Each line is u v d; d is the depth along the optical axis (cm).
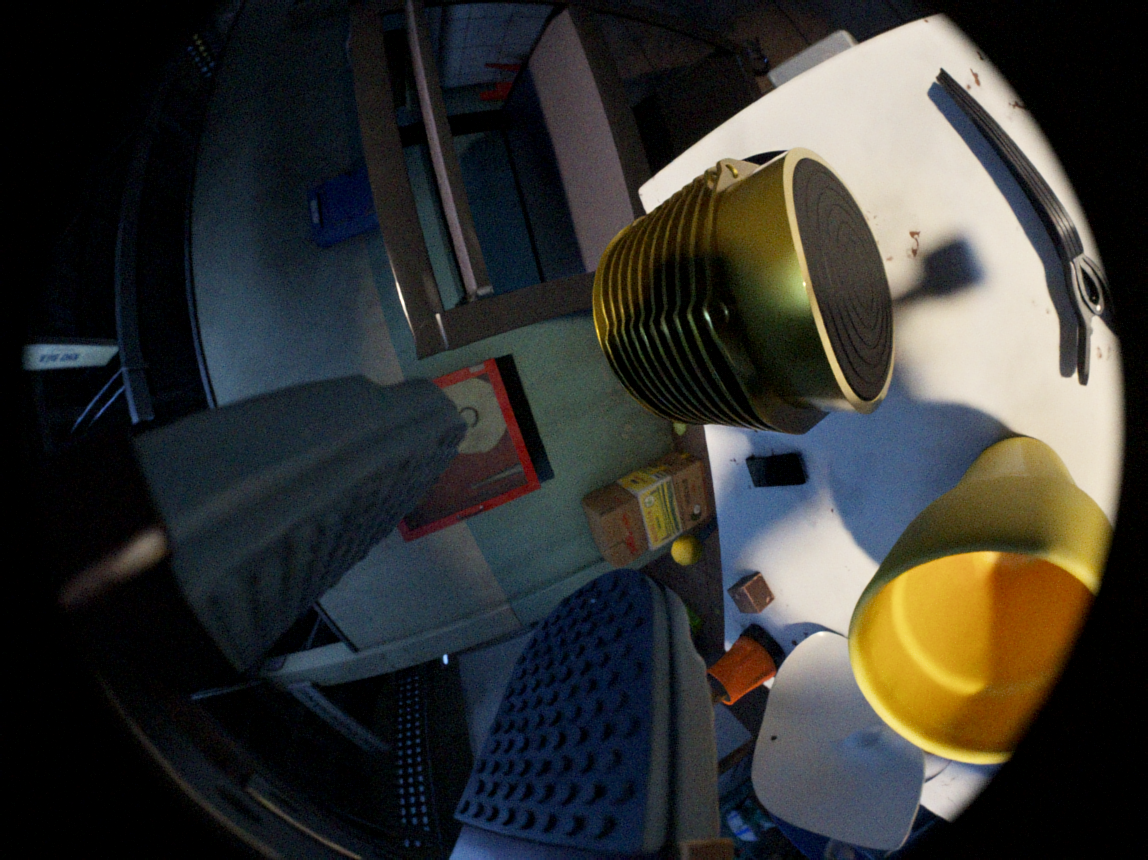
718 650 217.5
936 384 8.3
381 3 15.0
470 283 38.6
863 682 6.1
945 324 7.1
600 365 165.6
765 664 23.1
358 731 130.6
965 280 5.5
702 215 8.5
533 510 164.1
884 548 12.5
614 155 43.1
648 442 182.3
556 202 67.9
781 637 23.4
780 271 6.2
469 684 249.8
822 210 6.2
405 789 238.8
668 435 186.6
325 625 233.2
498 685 237.8
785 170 5.6
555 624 6.0
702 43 53.7
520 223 140.5
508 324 43.2
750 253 6.9
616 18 67.6
